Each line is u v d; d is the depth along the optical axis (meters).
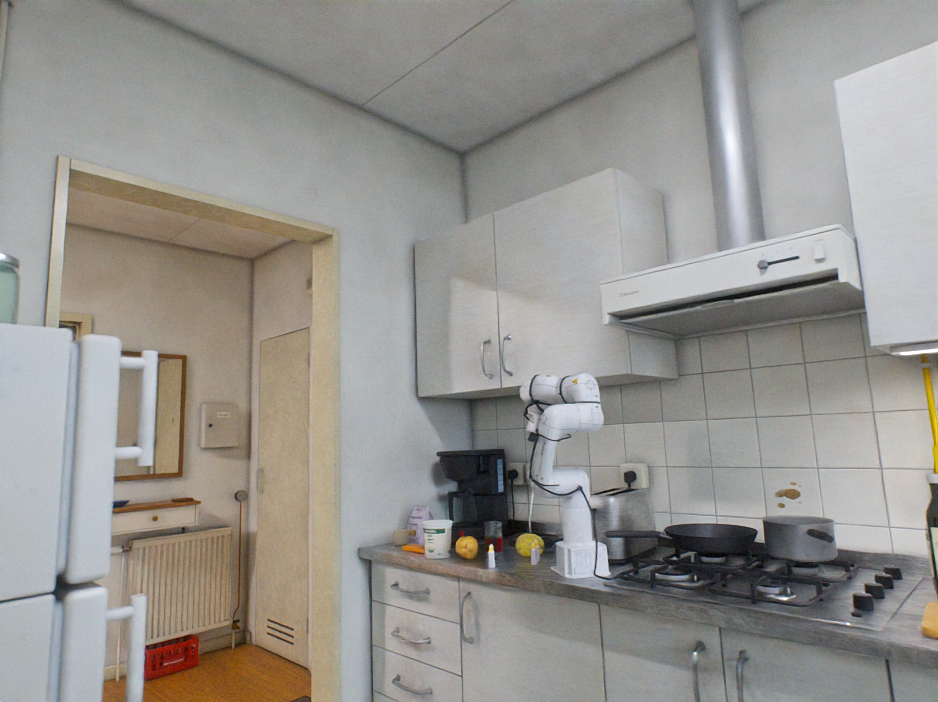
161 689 3.186
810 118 1.766
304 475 3.584
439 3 1.843
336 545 2.056
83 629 0.788
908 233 1.296
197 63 1.939
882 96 1.352
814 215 1.737
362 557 2.108
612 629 1.452
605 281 1.675
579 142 2.354
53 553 0.776
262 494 3.930
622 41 2.053
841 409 1.641
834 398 1.655
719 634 1.276
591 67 2.193
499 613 1.704
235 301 4.182
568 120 2.401
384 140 2.482
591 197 1.888
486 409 2.574
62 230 1.591
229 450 4.013
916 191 1.293
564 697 1.530
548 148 2.462
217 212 1.967
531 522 2.339
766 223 1.829
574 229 1.924
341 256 2.247
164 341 3.807
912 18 1.608
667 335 1.913
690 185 2.013
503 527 2.350
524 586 1.598
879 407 1.580
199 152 1.904
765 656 1.209
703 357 1.925
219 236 3.815
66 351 0.816
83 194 3.119
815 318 1.688
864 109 1.375
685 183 2.026
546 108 2.458
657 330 1.821
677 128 2.064
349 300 2.246
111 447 0.840
